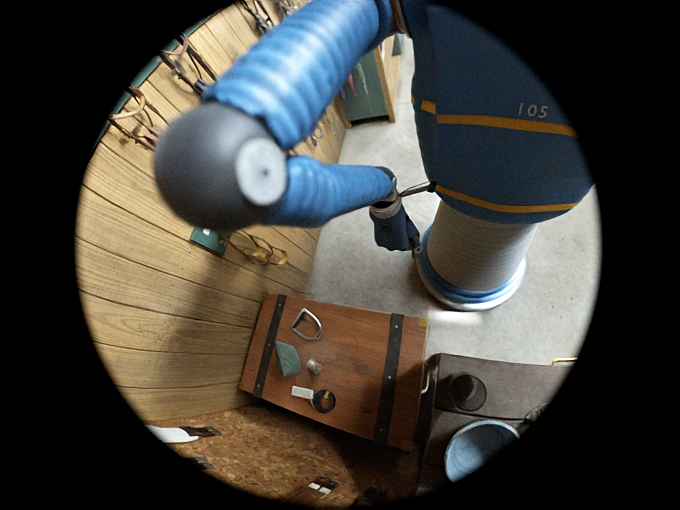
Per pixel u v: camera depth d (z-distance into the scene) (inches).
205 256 36.12
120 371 23.63
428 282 50.40
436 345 49.06
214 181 5.80
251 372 40.94
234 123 5.98
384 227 25.99
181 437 24.81
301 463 28.67
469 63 12.42
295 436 36.77
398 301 55.80
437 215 36.29
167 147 5.57
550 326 41.89
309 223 11.45
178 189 5.84
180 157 5.49
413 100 18.89
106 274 23.06
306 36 7.71
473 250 31.81
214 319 37.98
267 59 7.01
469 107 15.22
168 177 5.71
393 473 29.34
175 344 31.40
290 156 9.70
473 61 12.19
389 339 34.93
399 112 81.34
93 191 21.12
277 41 7.29
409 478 28.00
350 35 9.34
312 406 34.95
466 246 32.29
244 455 27.15
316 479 24.83
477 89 13.77
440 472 16.00
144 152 26.30
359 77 62.97
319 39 8.19
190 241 33.53
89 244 21.14
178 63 28.17
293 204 8.88
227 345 40.61
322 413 34.01
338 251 67.37
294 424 41.65
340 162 81.52
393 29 13.97
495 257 31.49
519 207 20.22
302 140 8.74
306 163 9.48
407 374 32.26
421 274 51.79
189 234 33.32
